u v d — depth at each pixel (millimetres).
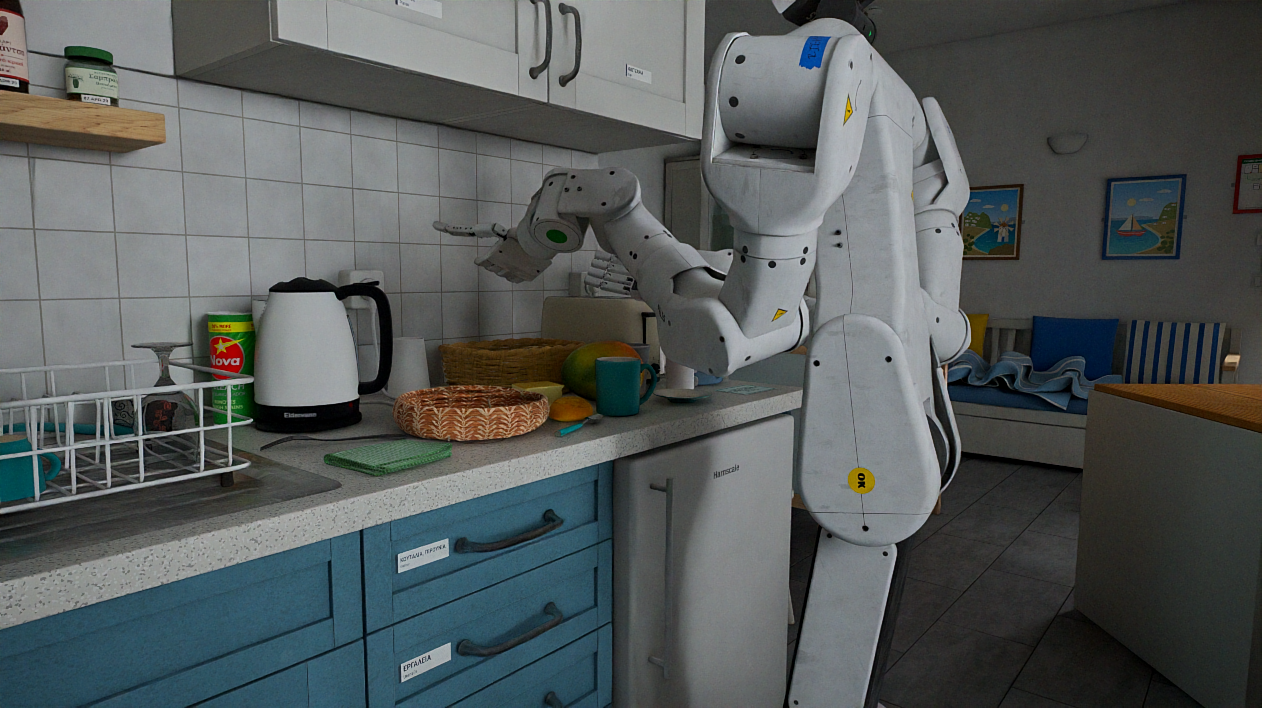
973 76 5513
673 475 1332
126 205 1191
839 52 692
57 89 1113
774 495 1621
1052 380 4564
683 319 892
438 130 1620
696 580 1413
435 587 993
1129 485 2397
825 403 888
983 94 5482
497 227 1154
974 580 2939
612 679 1317
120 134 1039
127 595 719
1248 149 4596
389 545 935
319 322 1179
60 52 1120
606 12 1527
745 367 2922
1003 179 5446
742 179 755
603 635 1265
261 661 823
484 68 1296
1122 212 5012
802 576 2964
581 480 1195
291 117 1378
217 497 858
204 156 1272
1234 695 1973
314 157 1417
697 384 1656
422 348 1513
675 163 6456
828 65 695
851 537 888
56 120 984
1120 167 5005
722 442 1446
